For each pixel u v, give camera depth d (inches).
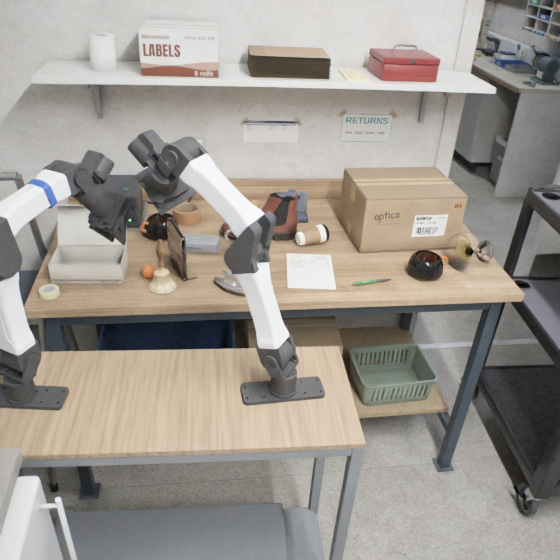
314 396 54.24
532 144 175.86
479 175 200.47
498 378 97.11
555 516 82.91
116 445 48.30
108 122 80.76
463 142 202.71
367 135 87.10
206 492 83.56
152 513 69.02
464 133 201.68
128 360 57.63
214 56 69.17
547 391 94.92
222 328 95.72
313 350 60.65
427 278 70.74
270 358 51.32
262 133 84.71
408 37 79.96
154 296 65.27
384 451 92.04
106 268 65.81
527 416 89.68
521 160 178.40
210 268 71.12
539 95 167.34
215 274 70.00
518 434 86.30
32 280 78.89
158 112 80.98
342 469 88.53
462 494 85.57
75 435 48.94
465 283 71.45
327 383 56.40
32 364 49.90
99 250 69.63
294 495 83.98
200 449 48.49
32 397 51.44
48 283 66.30
